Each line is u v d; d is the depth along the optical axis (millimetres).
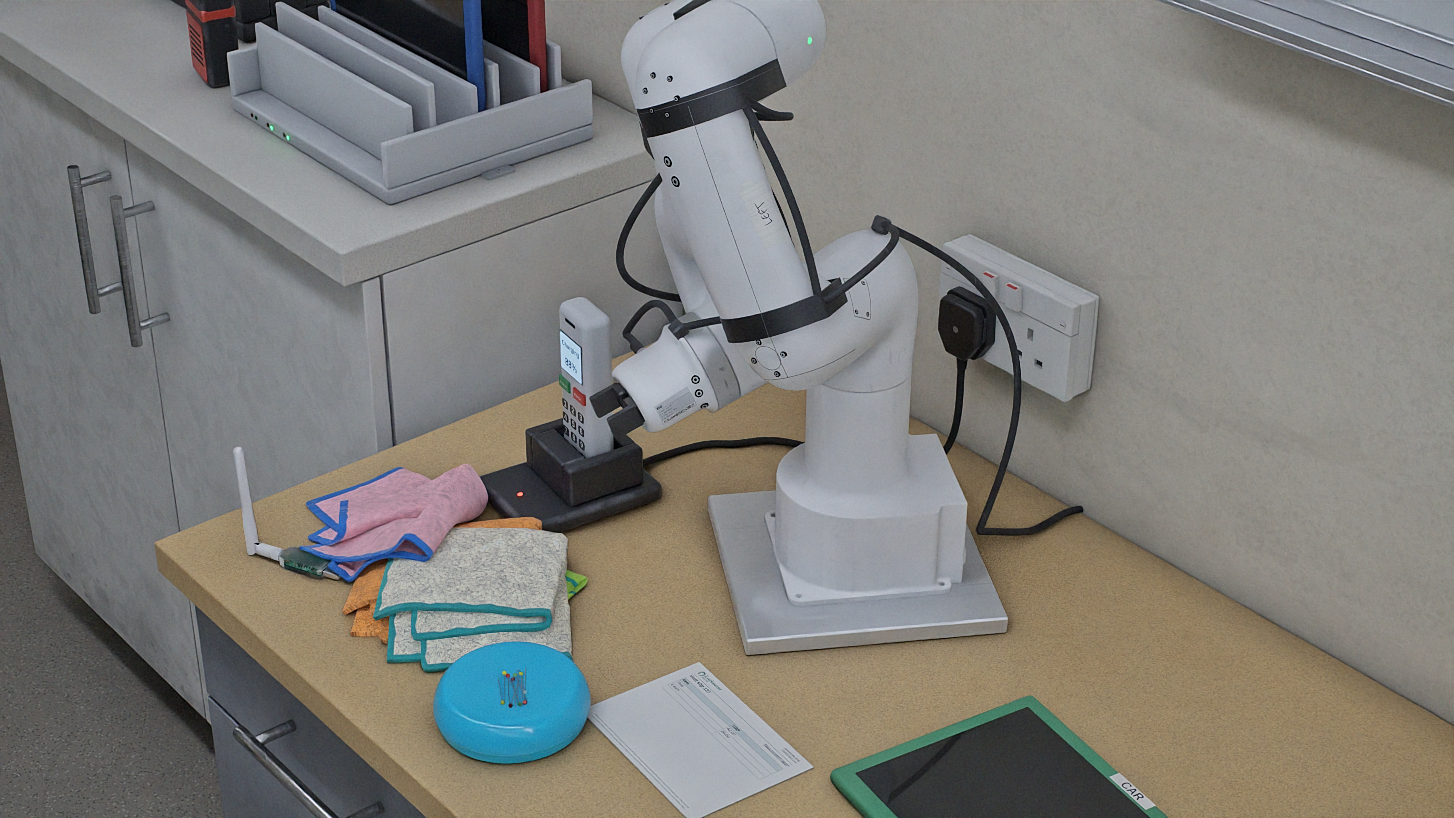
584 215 2137
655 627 1774
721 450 1997
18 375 2796
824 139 2019
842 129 1995
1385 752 1648
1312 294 1647
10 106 2517
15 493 3287
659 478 1958
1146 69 1699
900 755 1624
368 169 2077
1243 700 1699
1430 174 1534
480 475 1961
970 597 1784
